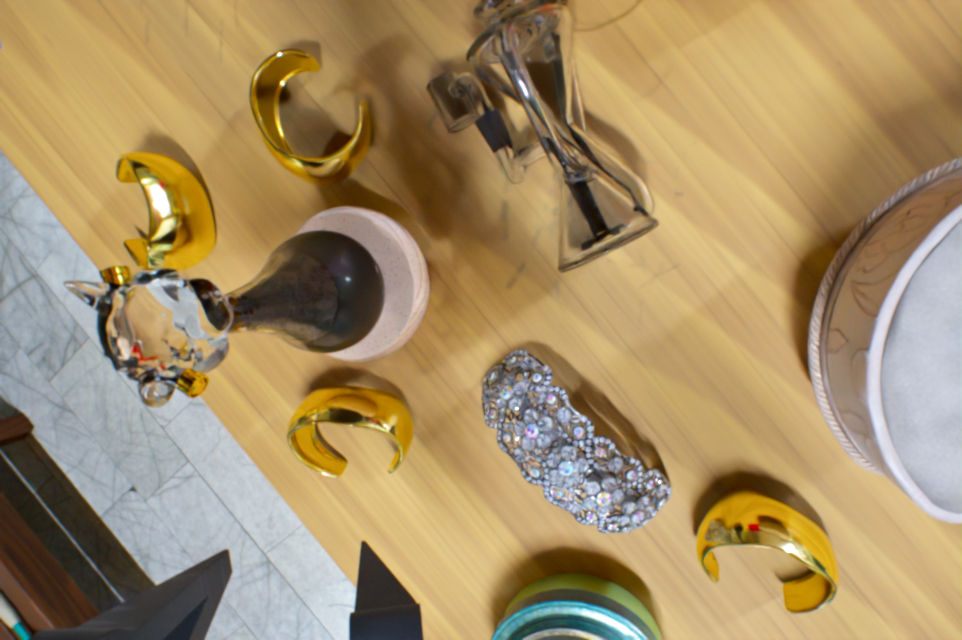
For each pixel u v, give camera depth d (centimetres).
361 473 36.8
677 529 32.9
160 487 143.4
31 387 146.4
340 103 32.8
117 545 149.5
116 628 17.2
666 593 33.7
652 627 33.1
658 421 32.0
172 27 34.2
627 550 33.8
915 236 21.1
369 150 32.9
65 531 152.6
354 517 37.5
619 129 29.8
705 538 30.0
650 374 31.7
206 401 38.4
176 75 34.7
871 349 21.2
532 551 35.1
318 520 38.1
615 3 28.8
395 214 33.2
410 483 36.1
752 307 29.9
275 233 35.1
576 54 29.6
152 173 32.7
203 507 141.1
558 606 31.7
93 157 37.0
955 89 26.3
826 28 27.0
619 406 32.4
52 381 144.6
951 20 25.9
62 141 37.3
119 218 37.4
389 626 16.0
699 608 33.4
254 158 34.6
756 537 28.1
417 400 35.0
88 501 149.0
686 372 31.2
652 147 29.6
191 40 34.1
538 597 32.8
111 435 143.4
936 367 20.9
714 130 28.8
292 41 32.8
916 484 21.7
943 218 20.2
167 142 35.7
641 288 31.0
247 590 142.7
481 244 32.5
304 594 139.0
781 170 28.5
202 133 35.0
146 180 32.4
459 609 37.0
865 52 26.9
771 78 27.9
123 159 33.4
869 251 24.0
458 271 33.0
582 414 32.9
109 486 146.6
